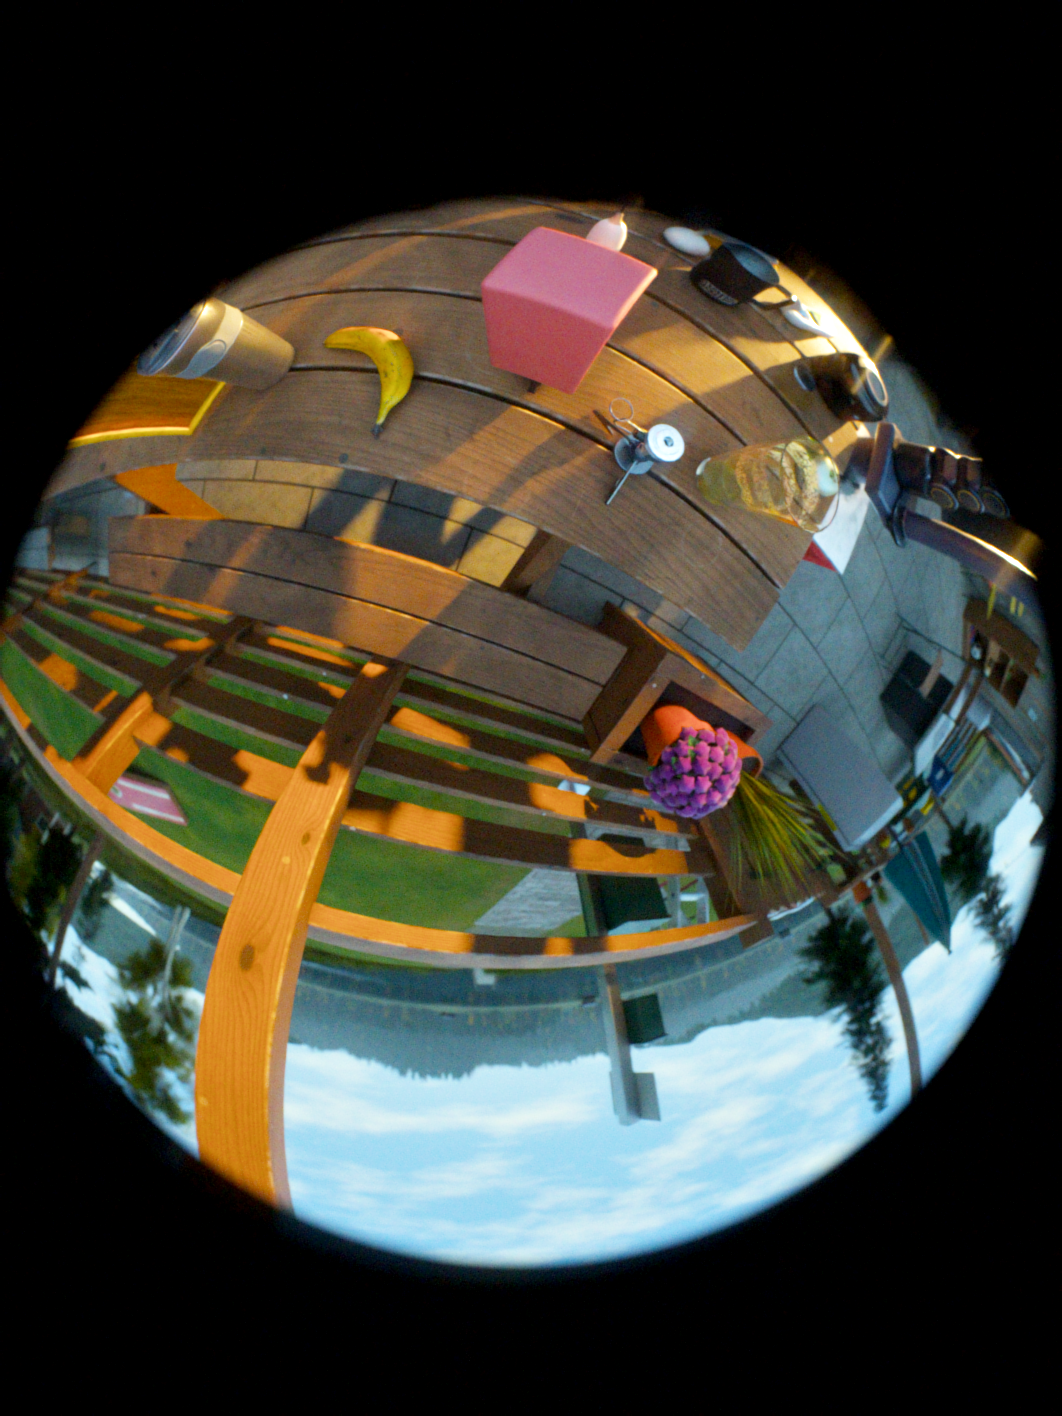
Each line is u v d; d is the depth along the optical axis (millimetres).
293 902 269
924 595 810
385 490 745
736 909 697
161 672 429
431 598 607
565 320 63
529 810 742
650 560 307
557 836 696
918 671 1038
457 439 215
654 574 318
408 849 2053
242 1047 110
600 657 724
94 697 262
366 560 536
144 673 411
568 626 670
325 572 535
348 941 352
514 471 242
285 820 338
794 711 1458
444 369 159
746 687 1329
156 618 538
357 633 637
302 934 281
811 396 114
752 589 323
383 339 107
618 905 1106
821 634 1120
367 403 171
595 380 173
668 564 309
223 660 604
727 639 374
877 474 135
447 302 94
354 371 147
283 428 162
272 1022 154
